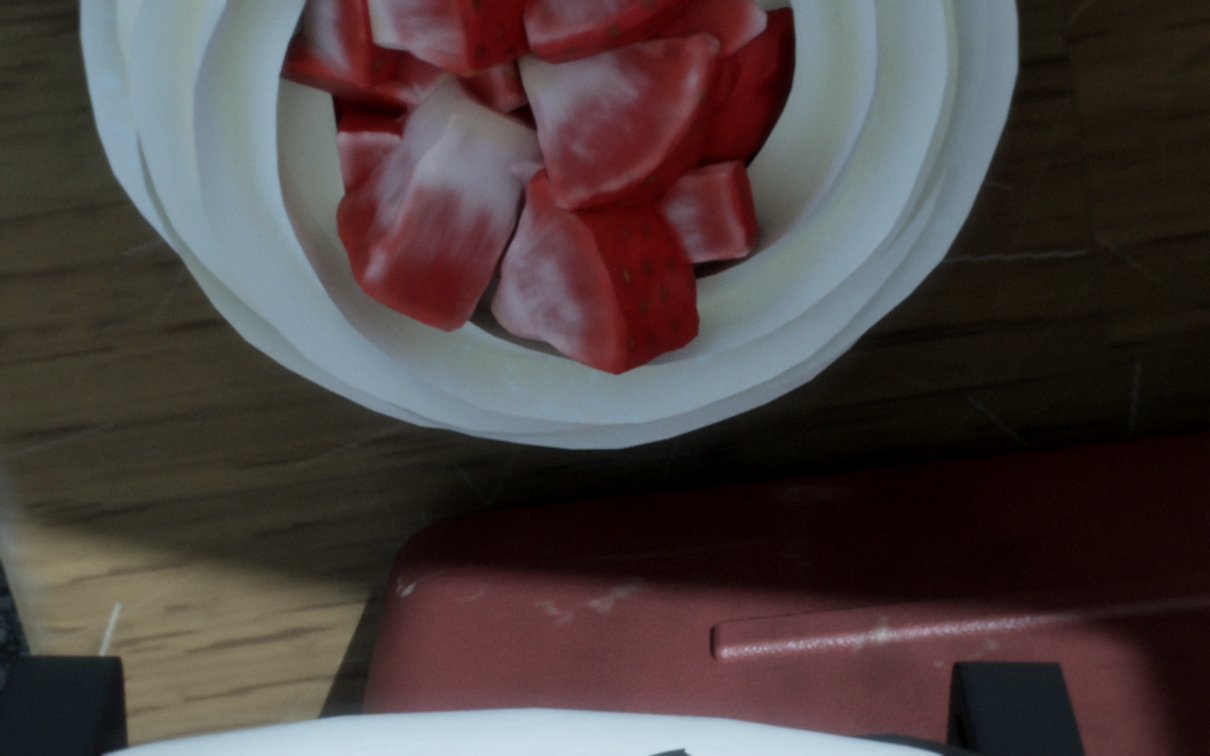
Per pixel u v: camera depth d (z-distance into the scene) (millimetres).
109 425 283
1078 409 278
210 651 294
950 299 274
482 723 93
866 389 278
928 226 230
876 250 226
